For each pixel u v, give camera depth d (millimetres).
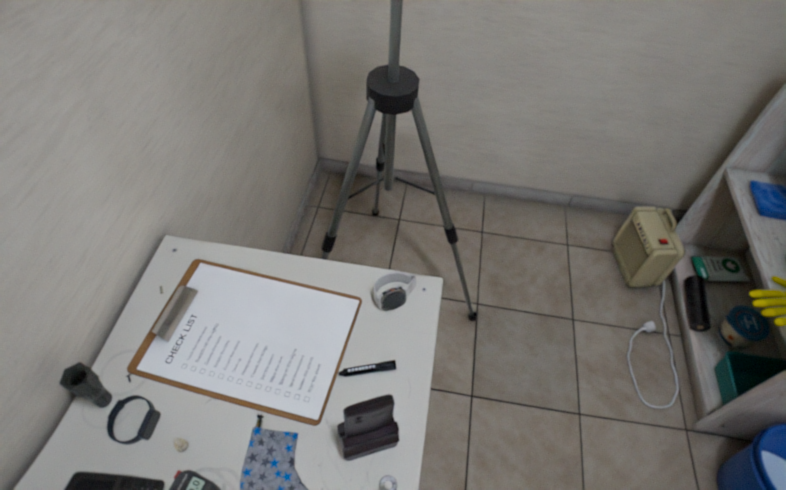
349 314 845
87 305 751
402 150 1952
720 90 1555
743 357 1485
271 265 905
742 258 1824
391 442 702
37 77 596
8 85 562
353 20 1564
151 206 891
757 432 1431
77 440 698
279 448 703
